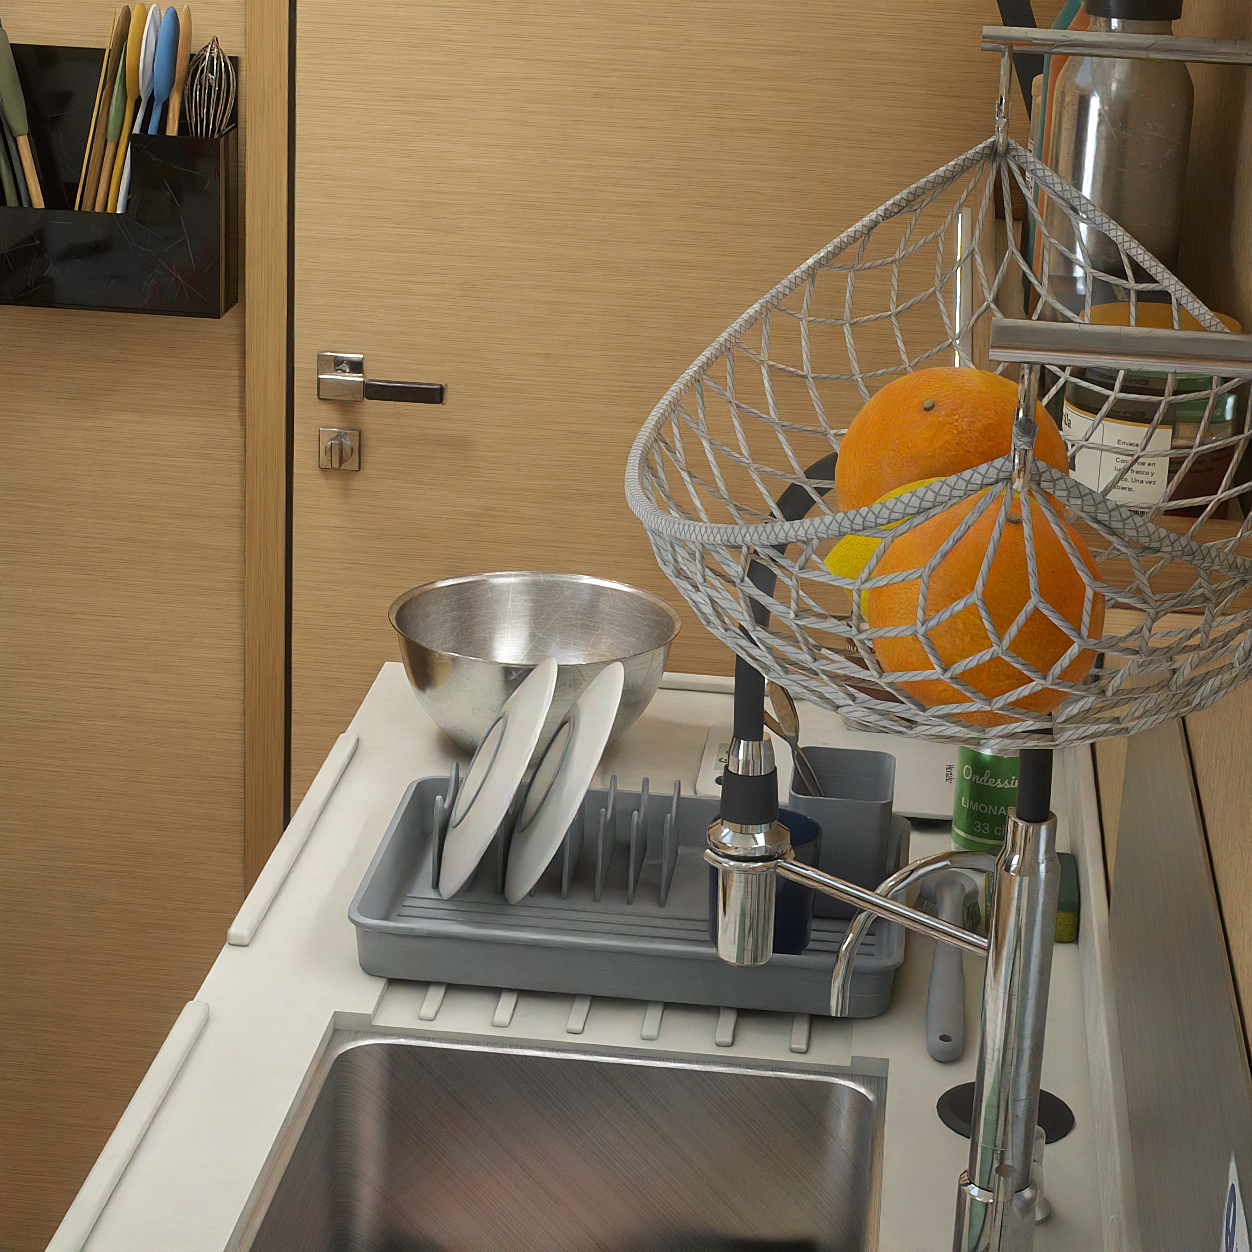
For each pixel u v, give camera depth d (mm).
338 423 3074
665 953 2014
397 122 2970
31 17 2992
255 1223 1764
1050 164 1585
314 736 3185
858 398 3007
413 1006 2033
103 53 2989
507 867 2173
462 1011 2029
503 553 3098
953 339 1134
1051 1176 1829
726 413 3026
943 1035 1976
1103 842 2183
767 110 2926
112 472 3134
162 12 2977
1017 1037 1558
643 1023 2013
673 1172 2005
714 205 2961
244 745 3198
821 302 2980
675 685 2628
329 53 2955
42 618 3194
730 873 1676
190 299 2983
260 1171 1796
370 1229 2040
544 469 3065
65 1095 3373
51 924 3307
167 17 2915
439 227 2998
